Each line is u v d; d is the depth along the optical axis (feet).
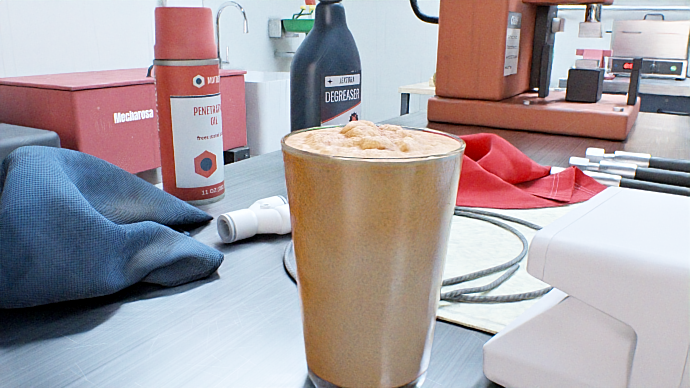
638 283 0.738
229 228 1.556
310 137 0.889
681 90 7.048
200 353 1.045
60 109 5.607
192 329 1.129
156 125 6.420
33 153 1.202
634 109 3.559
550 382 0.865
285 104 8.527
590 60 3.593
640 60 3.431
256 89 8.047
